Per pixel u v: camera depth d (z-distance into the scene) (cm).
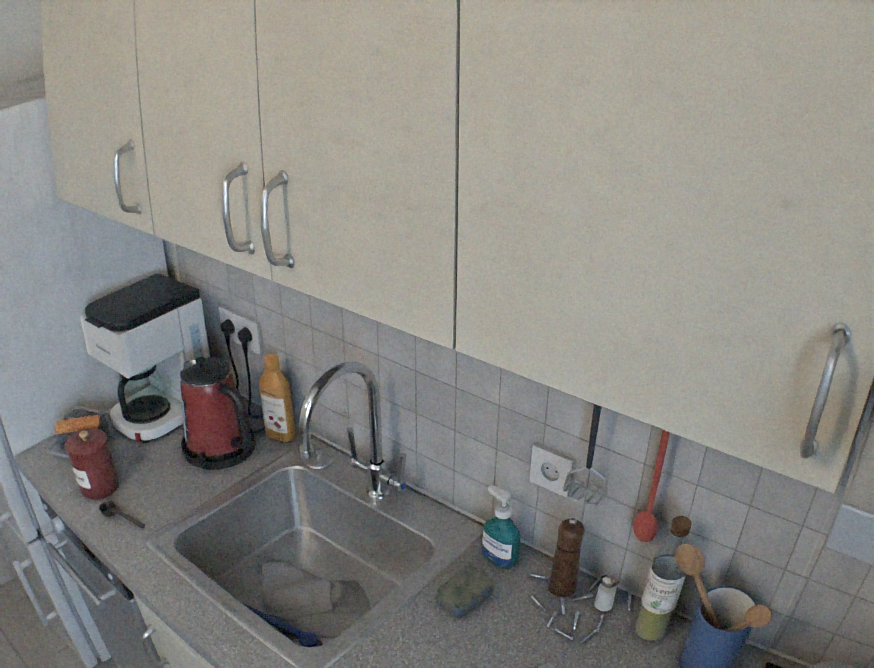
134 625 160.3
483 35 75.1
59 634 214.6
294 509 174.2
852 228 58.1
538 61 72.4
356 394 165.1
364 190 94.7
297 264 108.9
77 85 135.6
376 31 83.8
